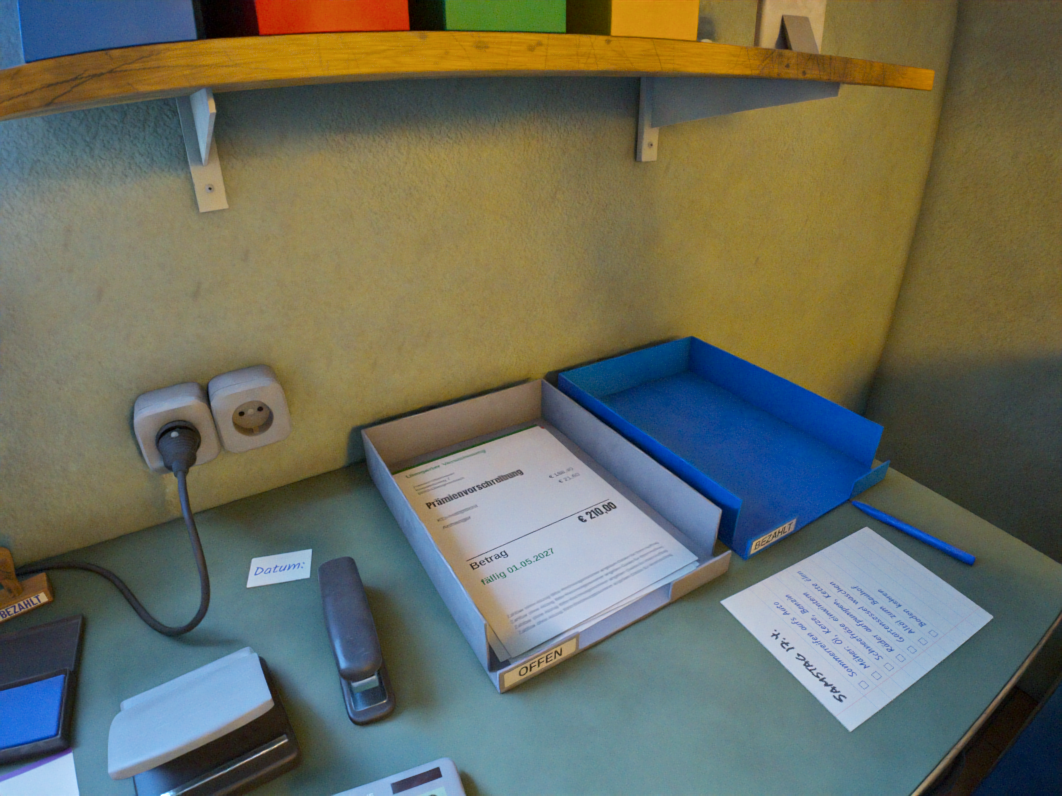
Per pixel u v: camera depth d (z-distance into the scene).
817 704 0.425
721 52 0.380
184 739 0.332
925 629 0.477
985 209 1.045
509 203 0.682
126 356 0.538
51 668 0.446
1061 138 0.884
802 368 1.166
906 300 1.244
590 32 0.349
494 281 0.716
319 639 0.490
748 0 0.728
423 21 0.312
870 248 1.117
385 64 0.282
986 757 1.054
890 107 0.971
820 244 1.024
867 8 0.844
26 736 0.377
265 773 0.373
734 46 0.384
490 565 0.555
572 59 0.330
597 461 0.704
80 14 0.209
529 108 0.644
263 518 0.629
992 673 0.433
